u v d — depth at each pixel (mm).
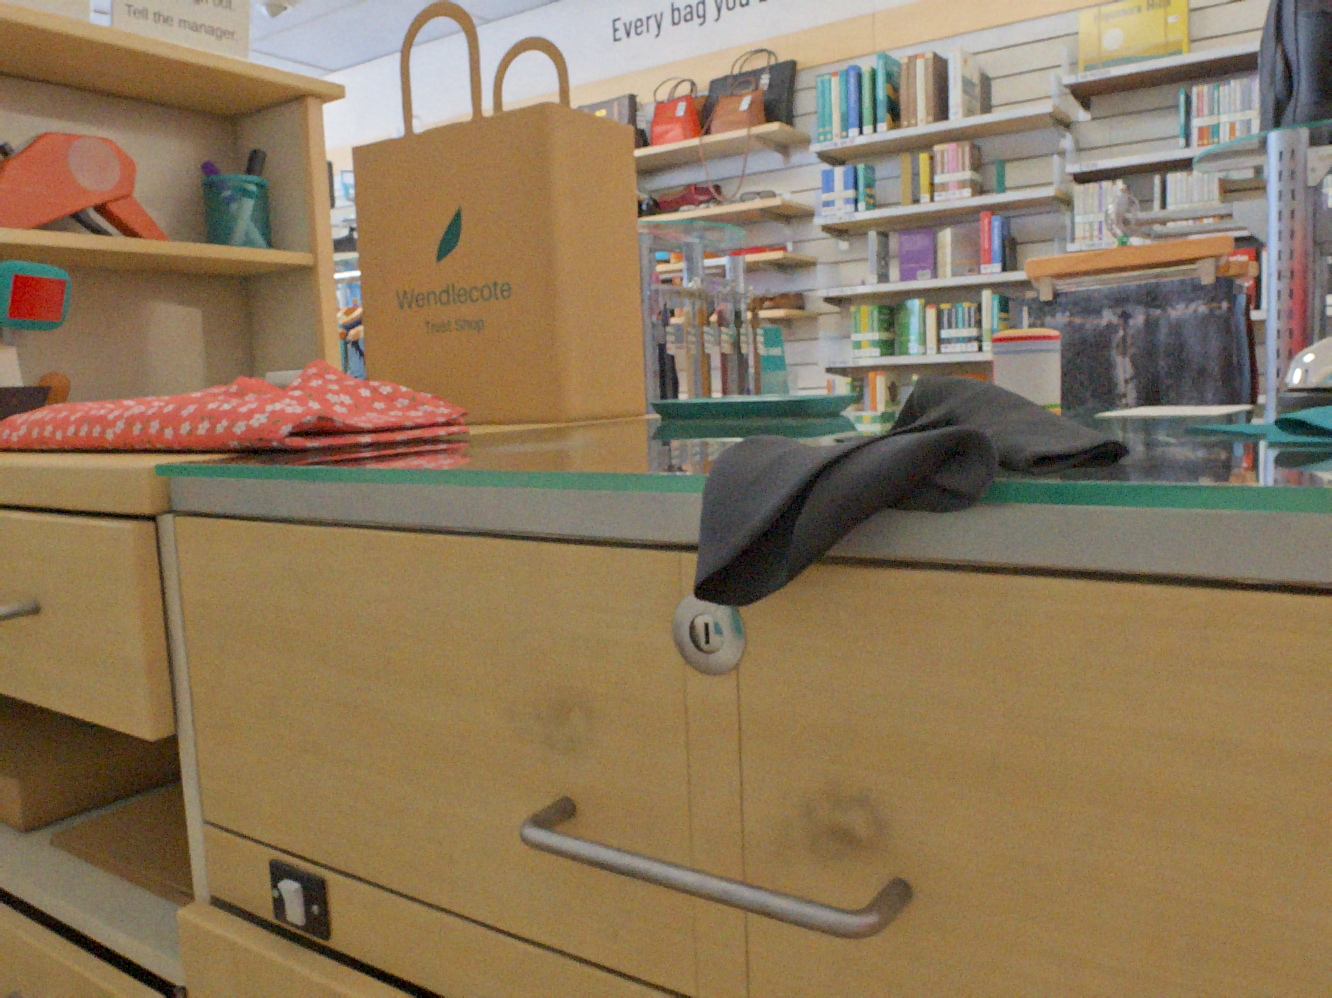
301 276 1371
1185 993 332
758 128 3982
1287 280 1583
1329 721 300
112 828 918
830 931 362
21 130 1192
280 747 601
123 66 1171
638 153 4305
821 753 398
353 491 537
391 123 5555
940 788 372
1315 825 305
